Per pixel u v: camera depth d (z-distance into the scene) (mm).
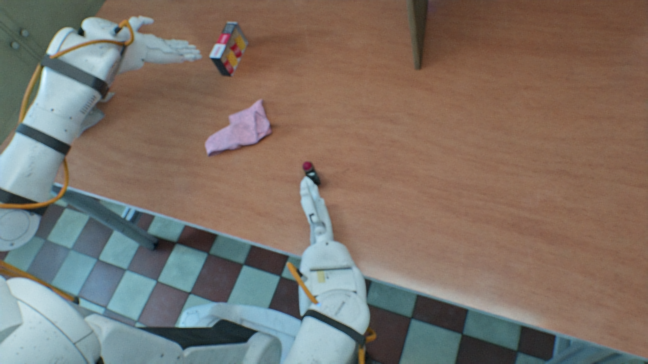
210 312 1327
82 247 2034
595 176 843
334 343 582
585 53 973
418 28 988
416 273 842
